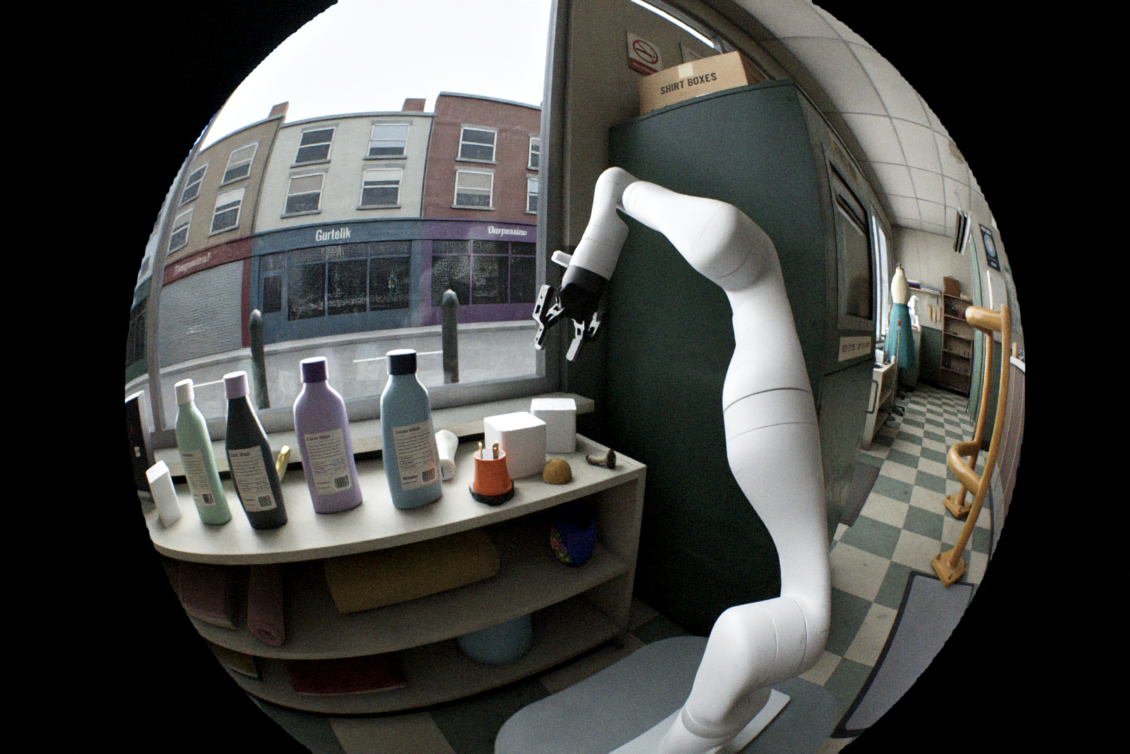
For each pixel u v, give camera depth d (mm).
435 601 617
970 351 3304
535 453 687
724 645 233
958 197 1616
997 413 533
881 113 1447
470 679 628
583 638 792
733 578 770
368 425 726
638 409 993
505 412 850
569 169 896
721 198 695
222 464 462
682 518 899
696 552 865
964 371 3412
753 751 257
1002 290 996
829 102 1800
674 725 291
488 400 936
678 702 416
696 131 698
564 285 649
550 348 1010
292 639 390
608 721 390
